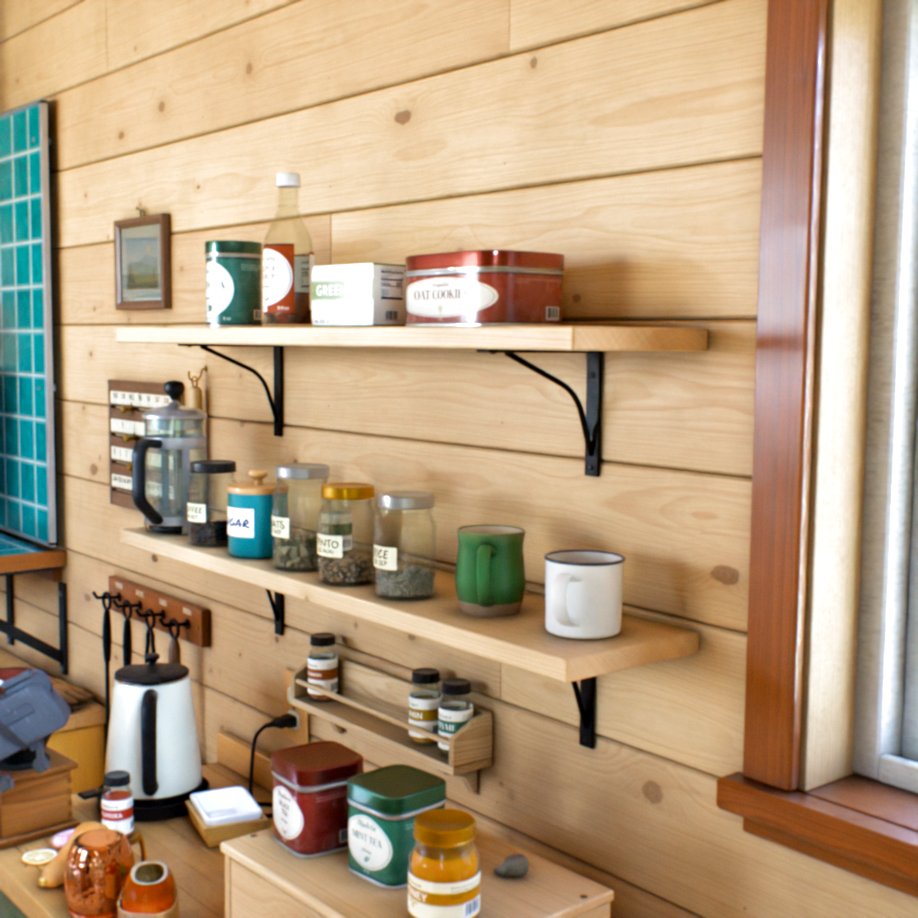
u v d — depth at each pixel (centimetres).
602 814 150.2
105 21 248.4
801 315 122.4
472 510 166.5
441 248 168.8
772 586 126.8
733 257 130.8
